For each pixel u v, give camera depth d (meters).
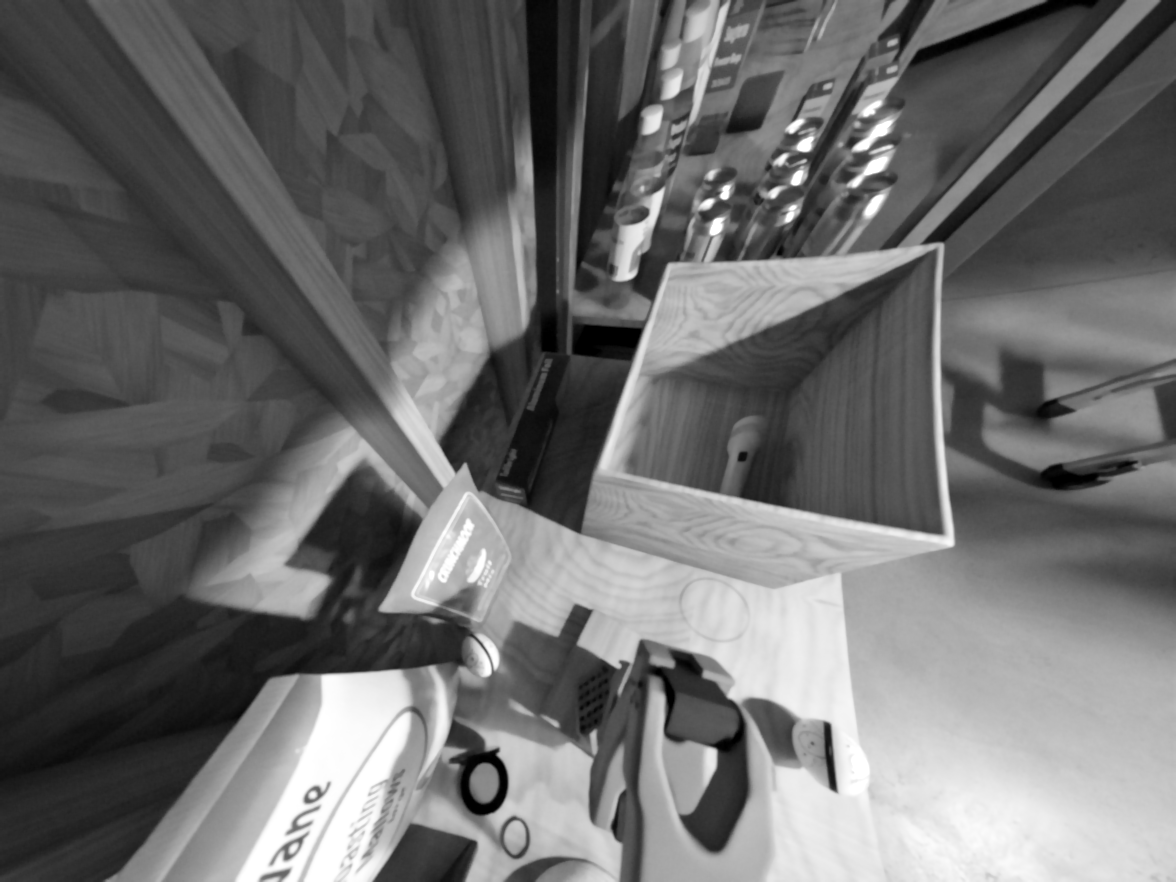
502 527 0.442
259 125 0.235
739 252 0.512
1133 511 1.298
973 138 2.305
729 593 0.365
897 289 0.344
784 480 0.402
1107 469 1.289
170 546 0.233
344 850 0.170
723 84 0.880
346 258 0.300
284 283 0.200
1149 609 1.175
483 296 0.519
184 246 0.206
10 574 0.186
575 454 0.481
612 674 0.313
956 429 1.509
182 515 0.234
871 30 0.844
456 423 0.557
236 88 0.224
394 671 0.229
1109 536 1.270
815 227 0.478
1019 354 1.626
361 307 0.324
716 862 0.117
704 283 0.387
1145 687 1.099
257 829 0.135
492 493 0.469
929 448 0.244
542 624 0.377
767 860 0.115
